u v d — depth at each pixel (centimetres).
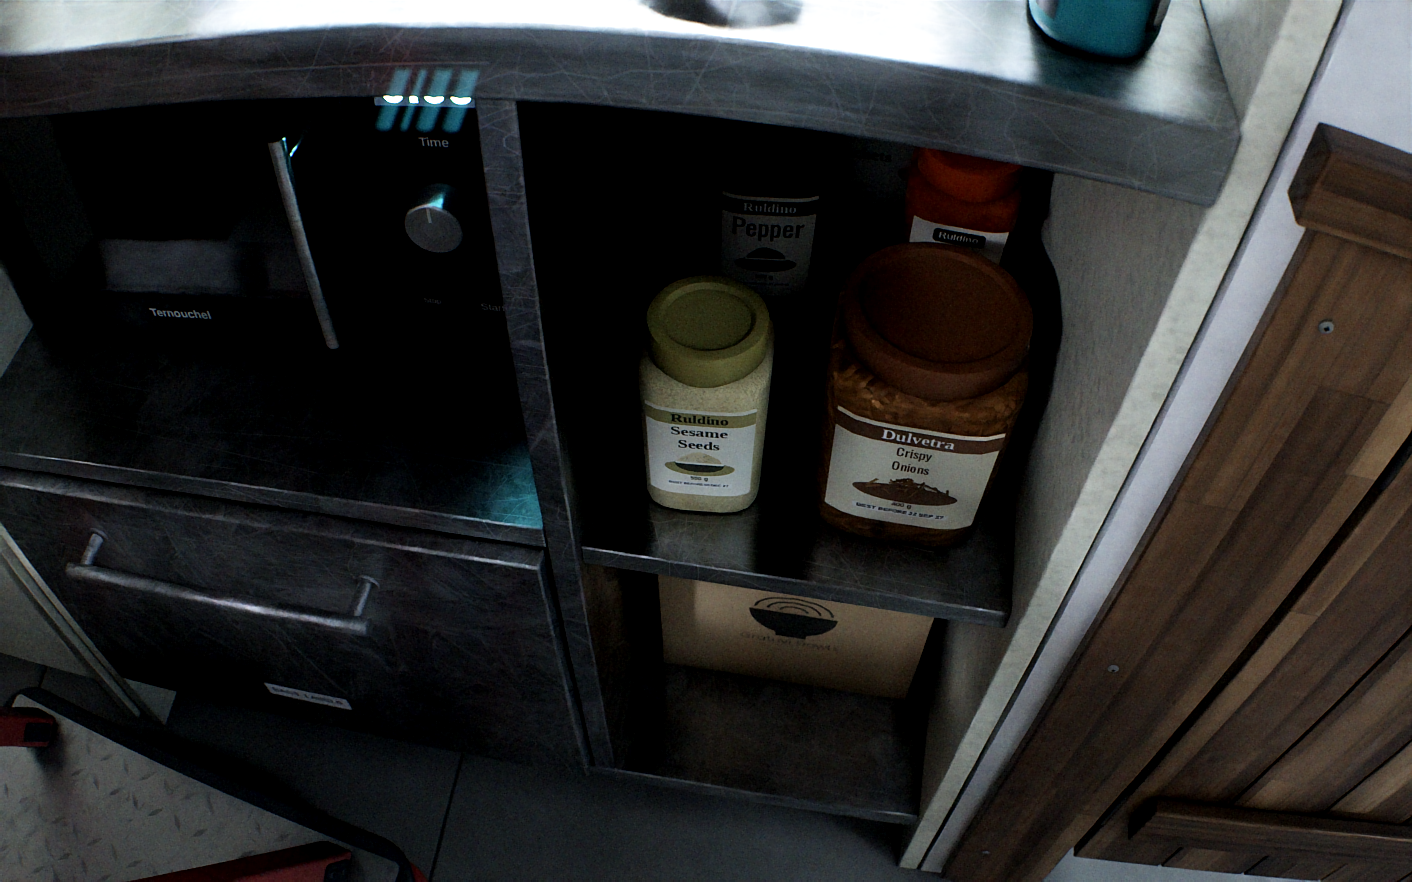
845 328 65.1
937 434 65.8
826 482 73.1
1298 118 38.2
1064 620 70.6
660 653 111.6
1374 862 95.7
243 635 88.0
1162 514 58.2
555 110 48.7
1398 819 90.5
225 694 100.6
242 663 93.2
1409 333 44.0
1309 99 37.0
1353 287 42.5
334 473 71.7
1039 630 72.0
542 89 40.2
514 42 38.2
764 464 78.9
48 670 115.0
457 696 91.9
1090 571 65.6
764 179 73.8
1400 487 53.7
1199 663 70.4
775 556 75.2
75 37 37.5
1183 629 67.1
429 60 39.0
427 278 69.0
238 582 79.8
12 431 71.0
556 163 51.1
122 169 61.3
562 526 70.3
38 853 85.6
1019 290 66.3
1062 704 77.4
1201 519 57.7
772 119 40.7
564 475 66.0
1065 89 38.0
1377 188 36.9
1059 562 65.3
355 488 71.2
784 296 83.8
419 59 38.9
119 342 76.3
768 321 65.7
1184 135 38.5
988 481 71.0
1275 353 46.7
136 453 71.0
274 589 79.9
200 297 71.6
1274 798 88.8
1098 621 68.3
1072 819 95.4
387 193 62.7
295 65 39.0
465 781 115.5
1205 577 62.2
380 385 75.8
